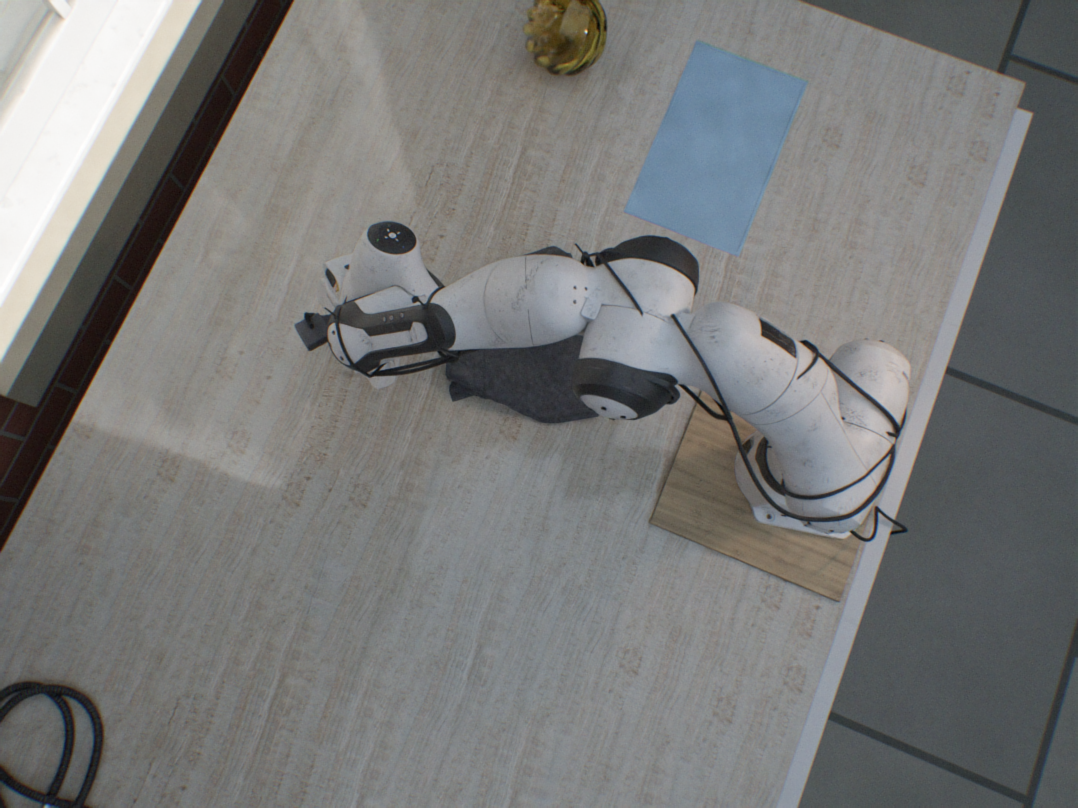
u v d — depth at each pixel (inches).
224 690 55.25
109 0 59.72
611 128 62.73
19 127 56.53
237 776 54.27
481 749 54.59
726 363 37.47
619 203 61.63
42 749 54.56
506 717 54.96
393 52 63.87
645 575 56.66
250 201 61.61
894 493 57.83
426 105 63.06
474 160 62.24
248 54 71.43
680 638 55.90
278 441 58.32
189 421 58.57
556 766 54.40
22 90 55.91
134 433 58.41
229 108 71.88
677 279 39.31
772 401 38.97
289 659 55.62
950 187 61.89
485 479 57.85
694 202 61.59
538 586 56.51
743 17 64.46
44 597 56.34
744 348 37.40
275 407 58.76
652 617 56.15
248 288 60.37
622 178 61.99
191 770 54.33
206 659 55.61
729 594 56.43
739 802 54.02
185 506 57.48
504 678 55.41
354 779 54.24
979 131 62.72
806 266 60.74
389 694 55.21
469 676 55.43
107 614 56.14
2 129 55.39
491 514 57.40
